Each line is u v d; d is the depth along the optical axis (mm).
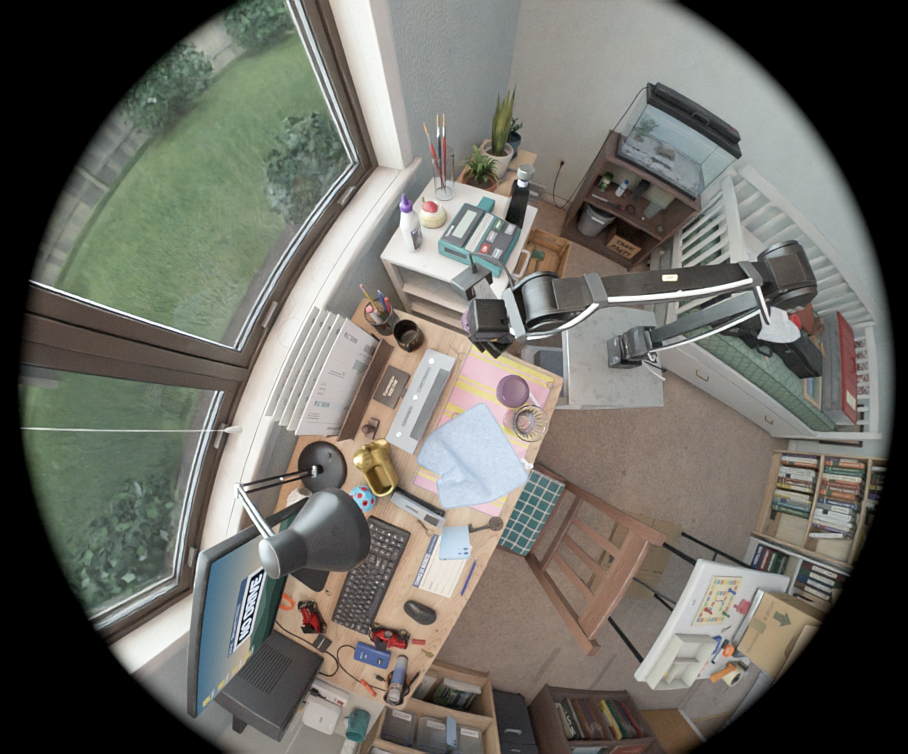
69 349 149
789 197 646
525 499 910
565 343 752
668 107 569
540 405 680
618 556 536
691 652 539
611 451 1380
